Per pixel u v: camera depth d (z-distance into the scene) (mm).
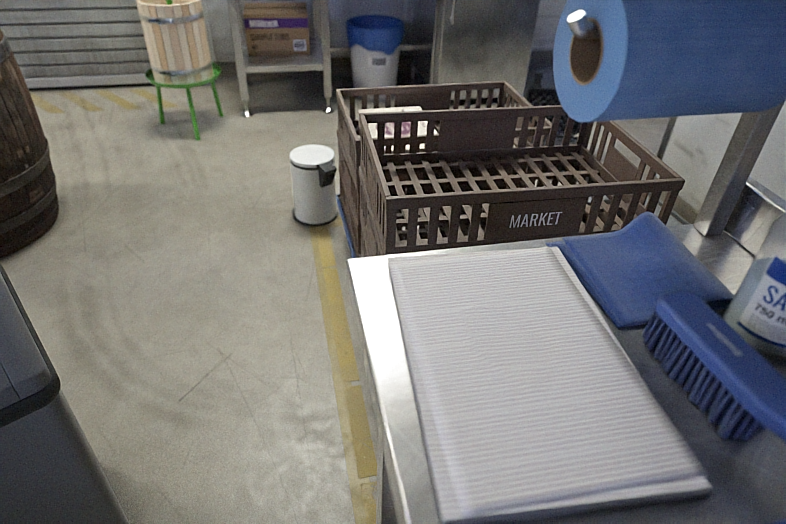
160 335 1687
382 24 3247
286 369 1593
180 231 2134
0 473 760
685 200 2206
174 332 1699
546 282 582
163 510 1250
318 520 1242
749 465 429
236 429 1427
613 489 396
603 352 503
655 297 572
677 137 2214
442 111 1319
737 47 475
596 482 400
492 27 3001
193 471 1329
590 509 392
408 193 1446
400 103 1877
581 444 425
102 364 1588
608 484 399
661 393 483
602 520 390
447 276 586
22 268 1926
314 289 1881
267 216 2237
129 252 2017
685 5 464
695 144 2122
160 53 2556
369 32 2991
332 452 1381
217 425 1435
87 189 2365
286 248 2065
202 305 1800
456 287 572
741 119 611
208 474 1324
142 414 1455
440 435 428
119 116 2986
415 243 1059
